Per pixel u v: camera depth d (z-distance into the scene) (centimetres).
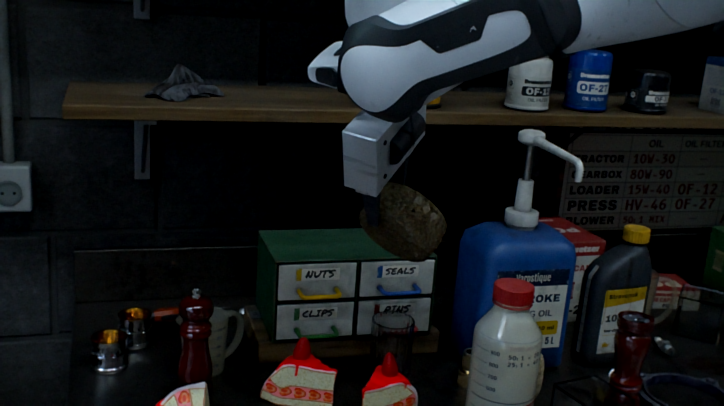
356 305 131.0
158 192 149.5
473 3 64.7
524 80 137.6
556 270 129.0
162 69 143.1
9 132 137.0
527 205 129.9
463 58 67.3
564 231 156.1
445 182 164.4
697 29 170.5
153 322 142.4
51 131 140.9
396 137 93.4
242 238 155.9
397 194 101.9
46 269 147.2
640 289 135.4
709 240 184.0
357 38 73.9
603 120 141.4
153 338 136.4
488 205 168.5
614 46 166.2
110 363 122.9
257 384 123.7
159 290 151.8
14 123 139.4
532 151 128.3
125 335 125.3
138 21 139.8
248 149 151.4
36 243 145.4
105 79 140.9
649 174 175.8
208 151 149.4
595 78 141.2
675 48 170.3
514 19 62.8
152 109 119.9
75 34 137.6
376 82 73.4
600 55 140.4
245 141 150.8
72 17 136.8
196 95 130.9
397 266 130.5
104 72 140.6
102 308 146.7
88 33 138.1
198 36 143.2
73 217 146.0
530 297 104.3
